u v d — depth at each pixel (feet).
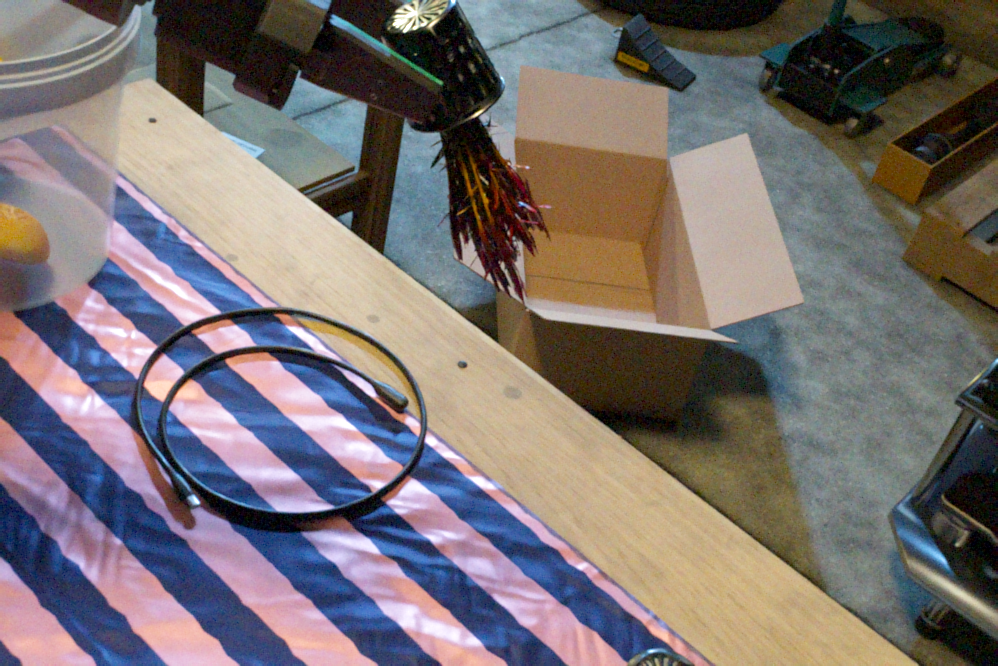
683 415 7.025
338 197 6.346
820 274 8.306
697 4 10.515
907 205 9.170
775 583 2.701
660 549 2.715
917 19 10.967
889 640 6.076
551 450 2.882
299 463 2.712
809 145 9.576
